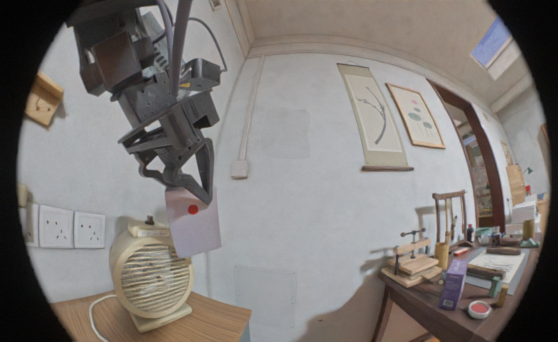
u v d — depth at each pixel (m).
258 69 0.879
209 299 0.253
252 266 0.539
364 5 0.510
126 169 0.225
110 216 0.165
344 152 0.638
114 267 0.082
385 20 0.575
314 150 0.657
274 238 0.567
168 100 0.087
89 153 0.112
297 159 0.653
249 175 0.657
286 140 0.686
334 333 0.387
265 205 0.610
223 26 0.536
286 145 0.679
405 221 0.507
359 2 0.497
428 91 0.712
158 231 0.188
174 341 0.084
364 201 0.565
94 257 0.090
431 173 0.544
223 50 0.624
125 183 0.222
